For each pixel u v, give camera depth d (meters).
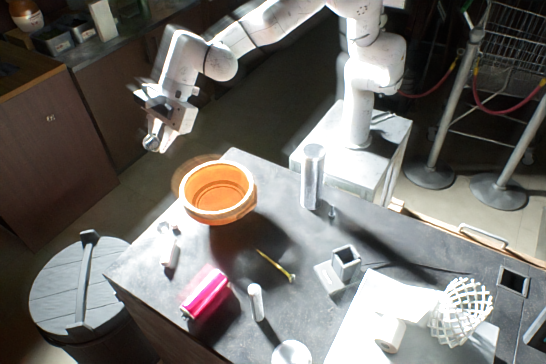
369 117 1.257
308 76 3.452
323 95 3.223
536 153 2.604
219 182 1.216
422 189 2.417
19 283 2.065
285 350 0.858
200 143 2.843
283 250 1.083
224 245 1.104
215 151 2.770
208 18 2.711
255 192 1.123
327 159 1.292
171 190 2.511
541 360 0.847
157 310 0.972
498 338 0.885
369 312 0.849
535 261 1.044
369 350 0.791
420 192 2.400
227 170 1.210
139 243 1.123
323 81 3.380
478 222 2.215
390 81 1.083
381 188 2.439
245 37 0.921
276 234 1.124
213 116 3.079
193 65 0.838
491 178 2.403
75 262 1.519
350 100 1.214
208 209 1.179
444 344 0.793
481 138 2.535
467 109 2.993
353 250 0.965
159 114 0.892
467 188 2.406
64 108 2.033
